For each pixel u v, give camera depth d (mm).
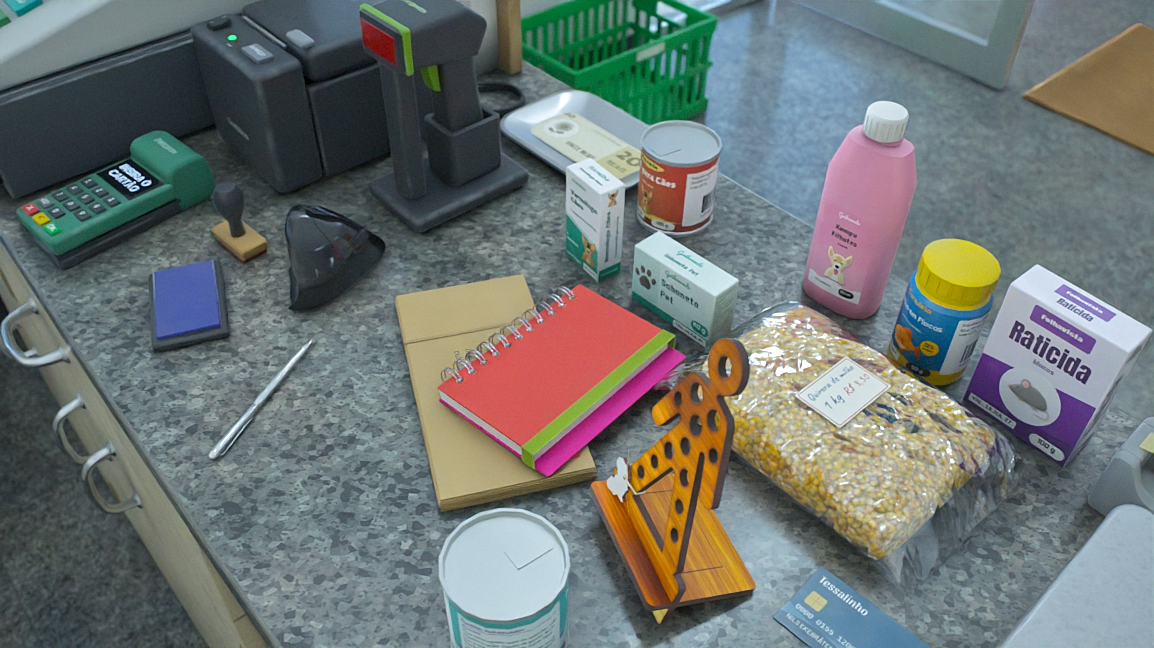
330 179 945
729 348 517
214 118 966
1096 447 698
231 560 617
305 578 608
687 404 555
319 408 718
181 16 942
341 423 707
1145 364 2118
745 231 890
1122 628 461
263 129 865
